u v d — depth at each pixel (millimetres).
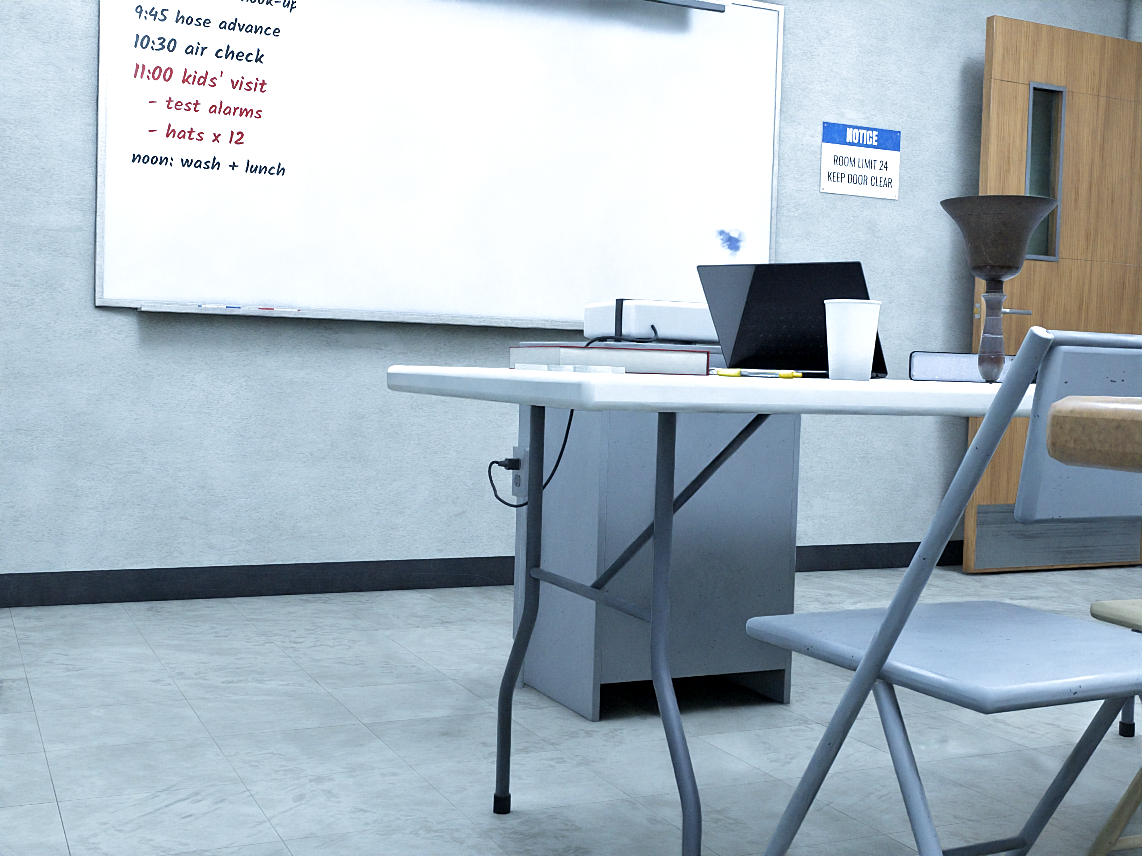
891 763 2593
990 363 1952
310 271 4181
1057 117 5173
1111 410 765
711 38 4741
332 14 4168
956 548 5350
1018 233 1918
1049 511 1215
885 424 5170
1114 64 5257
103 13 3880
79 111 3886
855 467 5120
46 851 2004
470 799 2302
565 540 2954
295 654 3381
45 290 3872
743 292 2293
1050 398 1188
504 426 4499
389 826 2157
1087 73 5197
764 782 2448
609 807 2283
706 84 4742
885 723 1366
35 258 3856
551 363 1867
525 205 4475
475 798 2308
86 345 3927
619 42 4590
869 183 5074
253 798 2272
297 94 4135
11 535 3868
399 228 4295
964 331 5310
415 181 4309
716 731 2783
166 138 3978
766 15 4832
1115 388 1221
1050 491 1210
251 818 2174
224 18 4031
